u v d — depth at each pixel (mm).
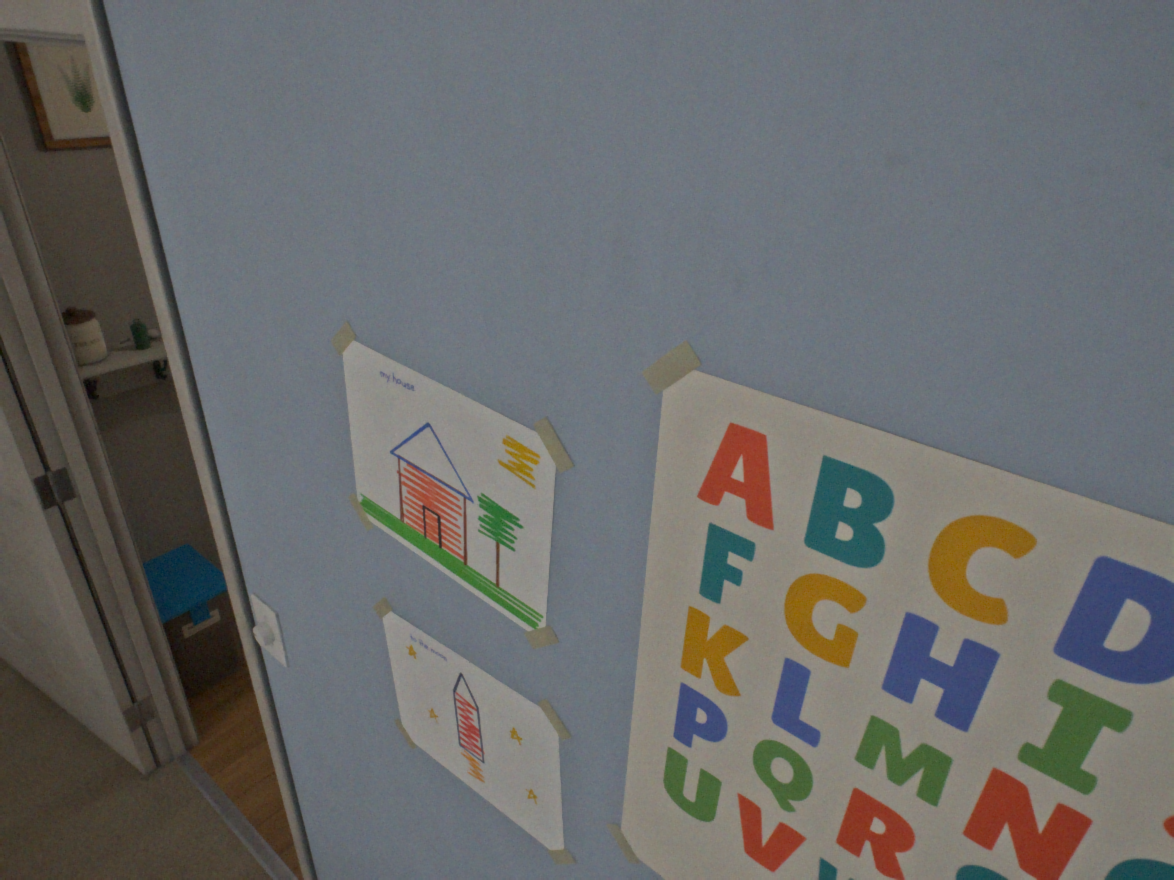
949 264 344
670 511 513
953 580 398
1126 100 283
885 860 503
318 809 1348
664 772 628
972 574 390
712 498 485
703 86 388
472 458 642
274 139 661
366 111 567
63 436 1750
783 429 432
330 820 1324
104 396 2312
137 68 776
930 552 401
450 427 646
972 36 307
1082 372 325
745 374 436
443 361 619
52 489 1779
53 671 2330
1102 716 373
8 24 933
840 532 432
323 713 1139
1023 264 324
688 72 391
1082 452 336
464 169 523
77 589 1903
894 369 378
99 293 2223
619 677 621
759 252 402
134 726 2165
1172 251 290
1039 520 358
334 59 569
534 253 509
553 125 459
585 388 524
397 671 904
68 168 2059
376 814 1150
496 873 935
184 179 798
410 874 1150
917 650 428
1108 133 290
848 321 384
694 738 586
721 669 538
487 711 792
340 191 626
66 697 2376
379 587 853
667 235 435
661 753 621
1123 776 377
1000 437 357
